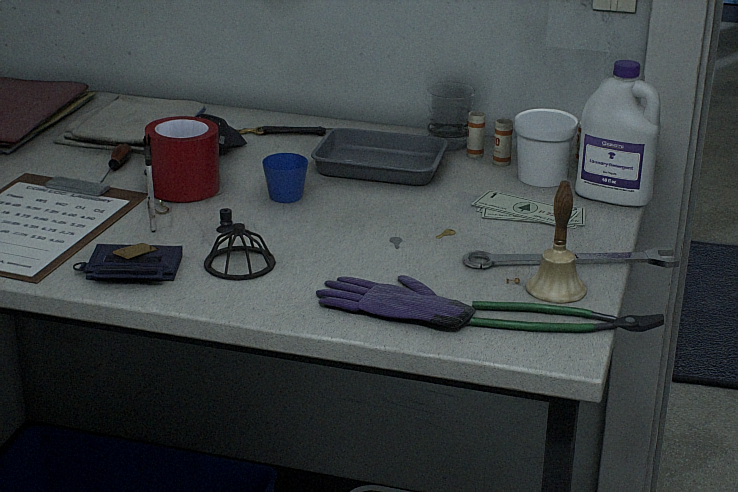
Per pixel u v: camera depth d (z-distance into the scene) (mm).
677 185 2225
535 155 2066
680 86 2150
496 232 1936
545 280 1750
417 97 2301
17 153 2187
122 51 2426
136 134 2204
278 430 2708
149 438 2815
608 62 2179
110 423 2827
